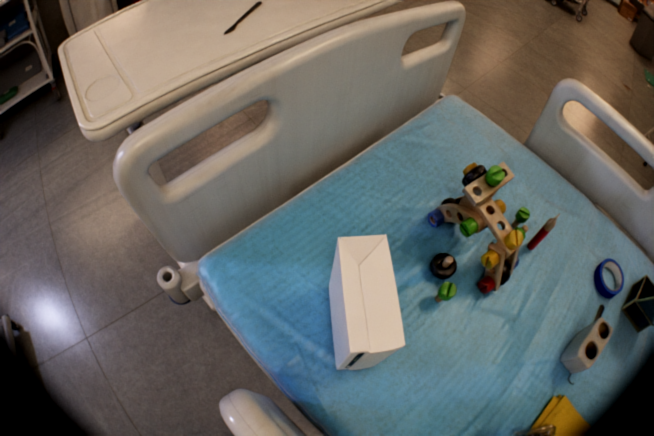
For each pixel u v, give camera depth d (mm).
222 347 1002
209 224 641
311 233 656
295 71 564
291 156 705
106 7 1782
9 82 1563
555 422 366
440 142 850
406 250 644
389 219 690
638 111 2282
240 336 528
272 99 570
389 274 414
